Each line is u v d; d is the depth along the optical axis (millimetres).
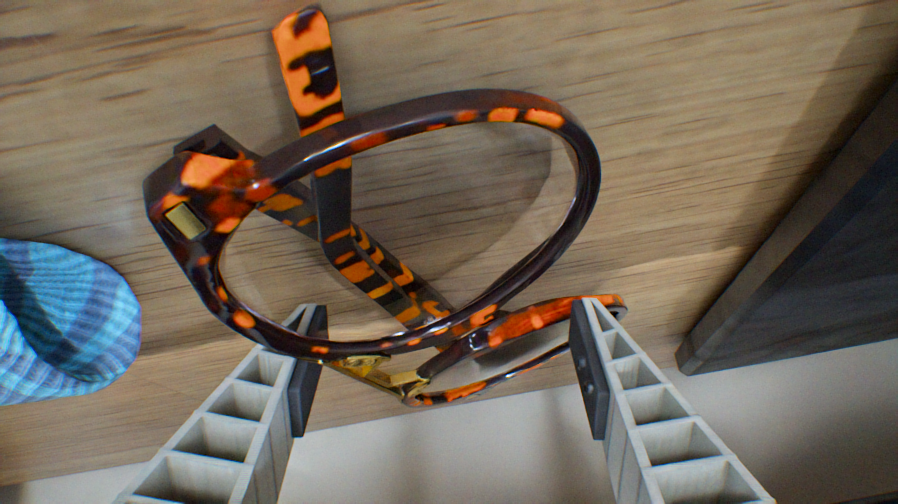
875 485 338
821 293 184
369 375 142
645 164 129
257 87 91
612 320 146
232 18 79
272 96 93
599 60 97
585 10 87
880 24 100
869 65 110
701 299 224
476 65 94
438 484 356
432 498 354
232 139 92
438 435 363
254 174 86
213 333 179
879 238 148
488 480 354
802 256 154
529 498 350
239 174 86
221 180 84
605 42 94
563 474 352
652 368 131
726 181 142
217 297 101
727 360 255
